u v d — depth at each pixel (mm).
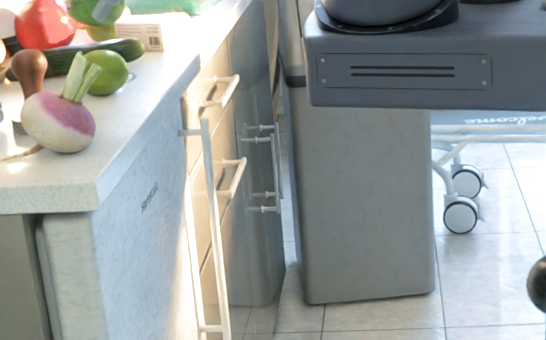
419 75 1065
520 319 2527
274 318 2429
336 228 2621
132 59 1436
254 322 2102
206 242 1631
